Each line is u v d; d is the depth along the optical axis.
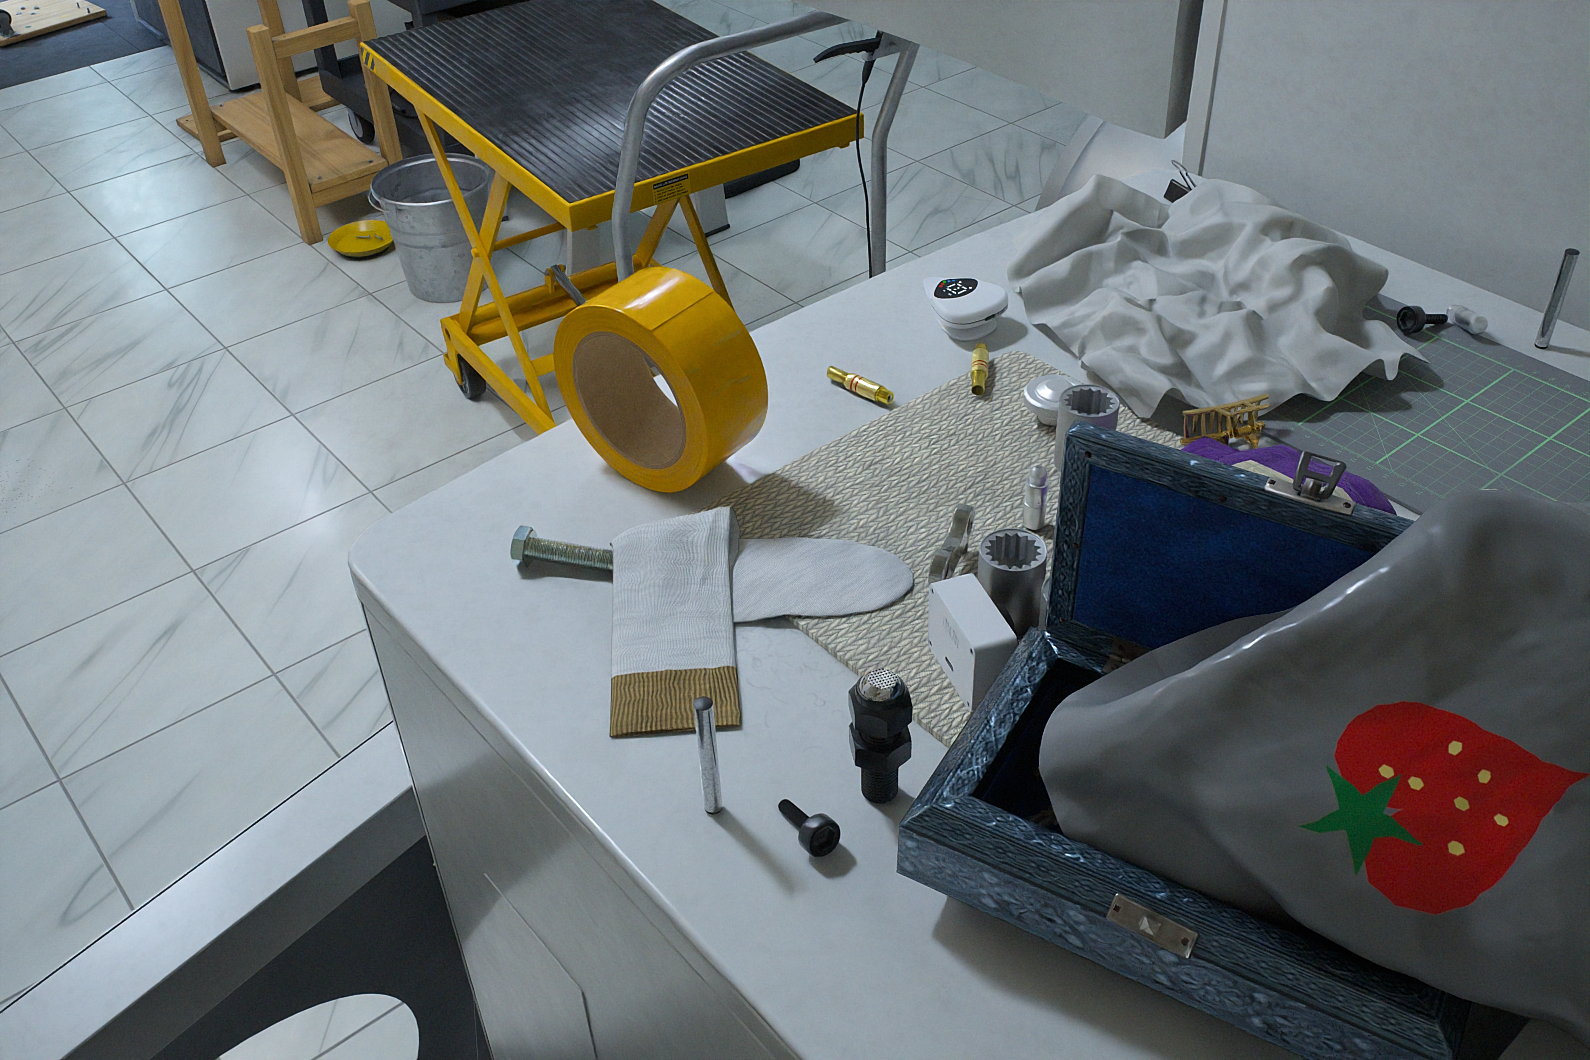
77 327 2.901
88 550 2.348
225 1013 0.928
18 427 2.631
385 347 2.803
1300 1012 0.501
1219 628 0.553
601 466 0.830
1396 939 0.480
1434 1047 0.482
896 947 0.575
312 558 2.313
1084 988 0.558
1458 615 0.479
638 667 0.698
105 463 2.534
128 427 2.619
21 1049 0.807
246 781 1.952
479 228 2.870
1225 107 1.089
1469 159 0.957
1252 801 0.491
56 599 2.256
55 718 2.056
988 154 3.377
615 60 2.201
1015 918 0.554
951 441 0.831
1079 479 0.566
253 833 0.915
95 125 3.682
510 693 0.692
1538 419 0.831
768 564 0.747
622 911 0.643
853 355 0.913
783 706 0.679
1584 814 0.467
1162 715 0.505
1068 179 2.131
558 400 2.640
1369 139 1.007
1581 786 0.469
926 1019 0.550
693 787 0.643
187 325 2.892
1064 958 0.569
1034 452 0.820
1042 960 0.568
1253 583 0.553
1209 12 1.062
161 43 4.118
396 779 0.954
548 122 2.031
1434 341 0.898
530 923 0.788
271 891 0.889
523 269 3.024
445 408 2.632
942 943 0.576
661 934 0.614
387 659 0.790
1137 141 2.066
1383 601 0.483
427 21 2.930
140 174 3.447
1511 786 0.472
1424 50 0.950
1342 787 0.484
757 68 2.157
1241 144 1.091
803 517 0.781
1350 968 0.499
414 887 1.044
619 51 2.227
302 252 3.115
